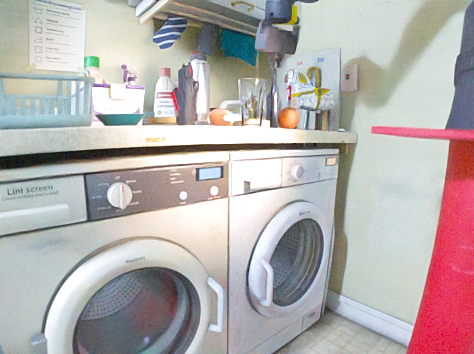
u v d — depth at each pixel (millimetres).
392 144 1080
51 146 461
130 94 775
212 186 743
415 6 912
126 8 1064
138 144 573
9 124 430
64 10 912
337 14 1166
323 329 1255
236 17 1244
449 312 437
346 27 1146
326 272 1256
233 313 887
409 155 1030
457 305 427
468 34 384
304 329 1233
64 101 725
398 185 1081
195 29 1297
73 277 523
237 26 1365
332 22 1194
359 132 1190
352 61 1157
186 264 675
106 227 580
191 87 728
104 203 566
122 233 606
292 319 1137
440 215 467
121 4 1046
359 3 1076
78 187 525
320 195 1103
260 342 1017
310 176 1028
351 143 1229
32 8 846
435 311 459
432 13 874
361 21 1086
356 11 1094
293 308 1034
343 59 1189
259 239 894
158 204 649
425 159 981
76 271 534
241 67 1524
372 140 1147
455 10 822
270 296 843
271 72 1517
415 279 1054
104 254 560
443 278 445
